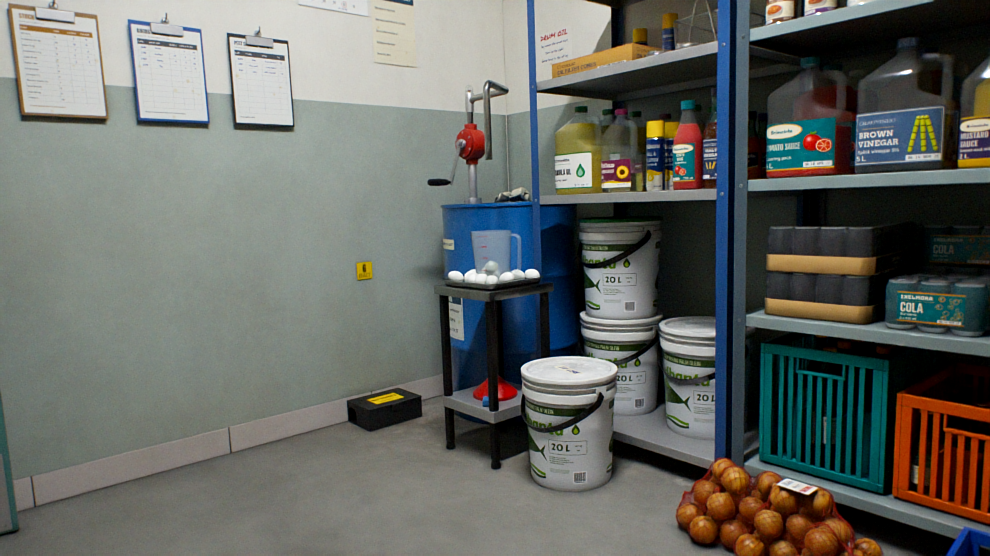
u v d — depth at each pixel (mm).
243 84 2321
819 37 1820
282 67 2409
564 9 2817
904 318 1529
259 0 2356
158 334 2217
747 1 1696
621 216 2509
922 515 1529
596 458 1982
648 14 2505
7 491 1837
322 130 2551
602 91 2556
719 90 1782
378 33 2676
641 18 2530
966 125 1401
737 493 1656
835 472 1708
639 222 2243
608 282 2293
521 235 2484
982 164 1386
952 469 1586
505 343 2540
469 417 2657
